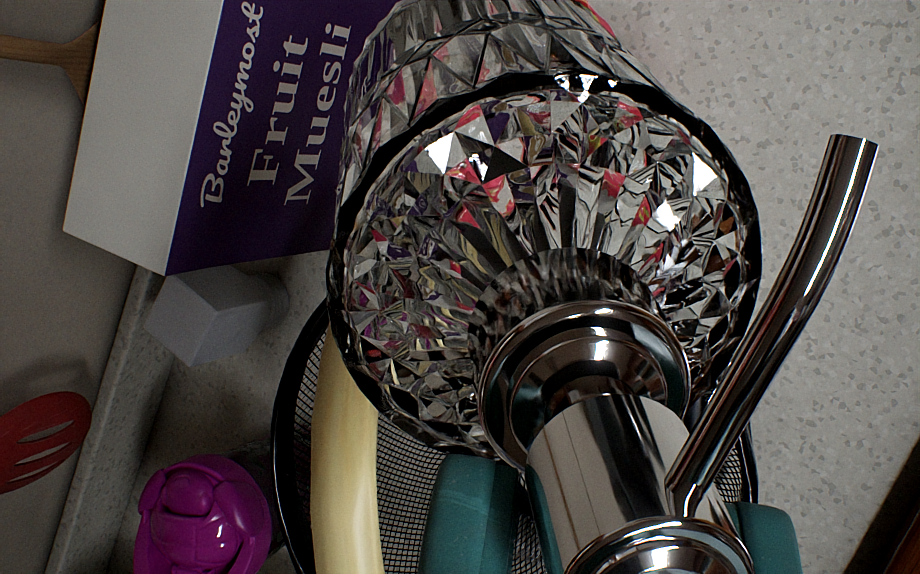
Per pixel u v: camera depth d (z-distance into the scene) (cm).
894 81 51.1
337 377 36.4
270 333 69.2
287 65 46.3
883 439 53.1
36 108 52.8
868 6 51.3
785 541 12.6
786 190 53.9
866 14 51.4
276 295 66.9
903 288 52.0
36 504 68.5
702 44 55.0
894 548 51.3
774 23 53.3
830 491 54.5
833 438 54.2
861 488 53.8
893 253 52.0
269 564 71.3
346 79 51.5
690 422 57.1
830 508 54.6
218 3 40.7
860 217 52.5
